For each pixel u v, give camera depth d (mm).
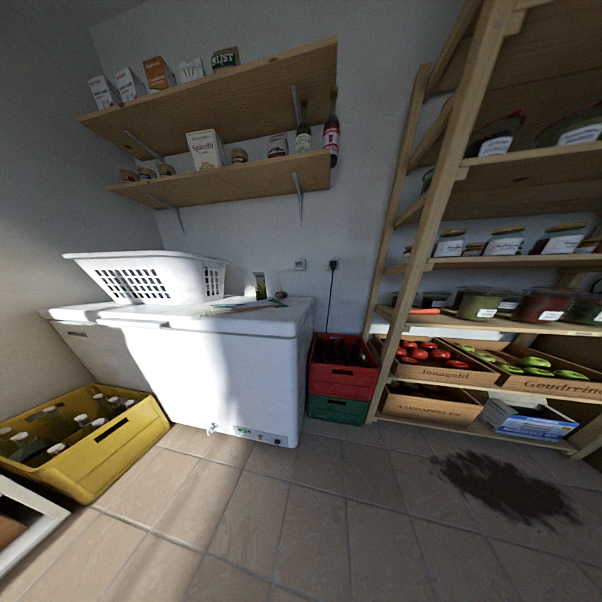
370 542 441
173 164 838
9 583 384
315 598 365
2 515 391
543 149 322
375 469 609
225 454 664
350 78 593
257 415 599
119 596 368
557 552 424
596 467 604
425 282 835
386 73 571
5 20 514
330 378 679
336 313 1015
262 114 617
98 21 661
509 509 503
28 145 570
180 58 662
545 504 513
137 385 693
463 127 330
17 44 536
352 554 422
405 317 526
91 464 511
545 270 715
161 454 666
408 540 444
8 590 376
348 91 607
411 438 726
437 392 886
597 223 622
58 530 465
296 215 823
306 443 707
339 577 390
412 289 485
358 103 615
